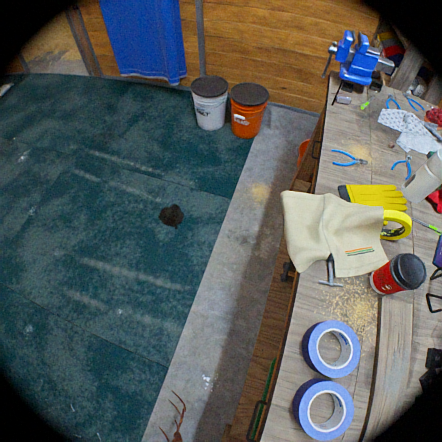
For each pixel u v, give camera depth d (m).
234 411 1.152
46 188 1.822
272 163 1.920
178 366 1.257
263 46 1.798
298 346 0.514
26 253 1.560
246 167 1.901
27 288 1.444
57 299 1.417
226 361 1.270
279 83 2.040
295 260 0.588
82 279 1.481
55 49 3.027
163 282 1.476
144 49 1.889
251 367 1.094
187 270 1.511
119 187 1.815
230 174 1.869
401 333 0.500
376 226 0.591
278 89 2.095
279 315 1.206
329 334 0.523
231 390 1.201
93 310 1.392
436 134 0.803
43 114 2.281
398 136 0.831
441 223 0.656
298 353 0.507
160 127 2.124
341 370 0.447
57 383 1.190
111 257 1.552
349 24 1.425
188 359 1.274
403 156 0.782
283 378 0.484
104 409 1.142
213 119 1.984
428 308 0.541
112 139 2.062
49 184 1.840
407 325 0.508
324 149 0.789
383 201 0.684
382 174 0.742
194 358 1.277
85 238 1.616
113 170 1.895
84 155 1.979
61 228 1.652
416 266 0.472
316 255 0.571
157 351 1.292
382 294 0.564
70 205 1.743
